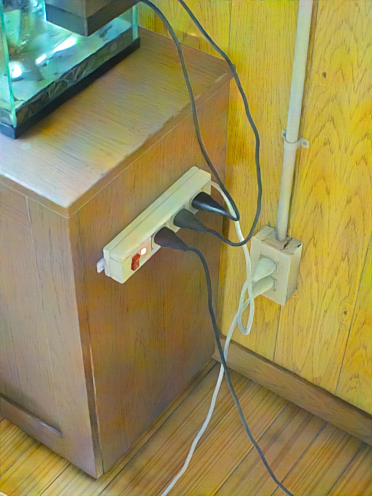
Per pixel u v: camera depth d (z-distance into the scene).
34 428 1.655
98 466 1.606
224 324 1.813
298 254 1.545
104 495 1.670
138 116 1.258
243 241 1.302
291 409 1.806
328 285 1.567
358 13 1.202
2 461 1.713
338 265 1.523
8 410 1.678
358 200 1.409
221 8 1.339
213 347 1.815
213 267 1.636
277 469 1.713
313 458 1.730
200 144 1.286
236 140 1.489
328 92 1.317
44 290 1.320
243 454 1.734
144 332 1.514
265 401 1.818
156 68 1.335
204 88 1.303
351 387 1.695
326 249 1.517
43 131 1.234
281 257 1.528
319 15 1.243
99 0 1.113
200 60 1.350
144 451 1.737
